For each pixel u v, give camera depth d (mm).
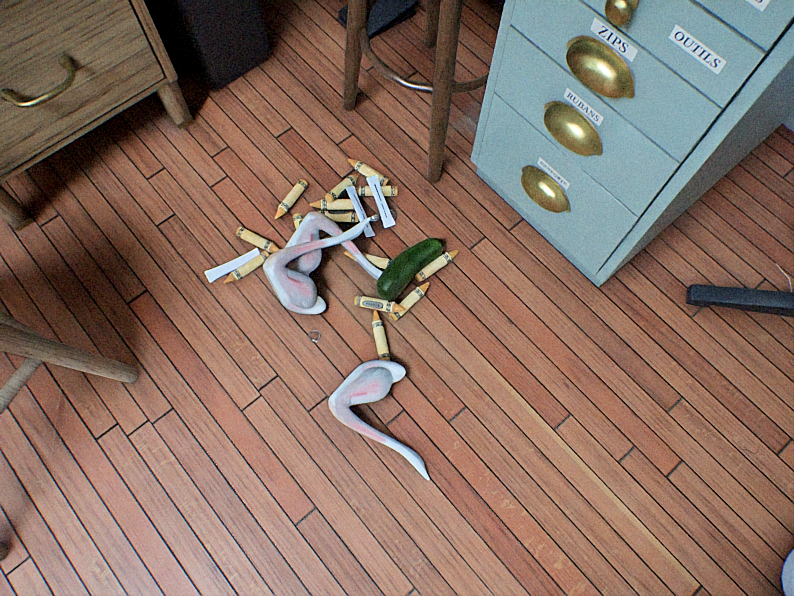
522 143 921
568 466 947
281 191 1126
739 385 999
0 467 935
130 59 975
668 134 689
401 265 1013
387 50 1256
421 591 878
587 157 824
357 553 896
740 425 975
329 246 1085
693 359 1015
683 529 916
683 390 995
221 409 973
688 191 816
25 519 908
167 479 932
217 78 1180
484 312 1041
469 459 949
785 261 1085
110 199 1115
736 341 1028
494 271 1071
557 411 979
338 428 964
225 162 1148
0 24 802
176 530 905
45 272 1059
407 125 1186
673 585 885
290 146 1164
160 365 999
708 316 1044
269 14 1288
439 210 1115
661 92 660
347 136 1174
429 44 1248
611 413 979
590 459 951
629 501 929
